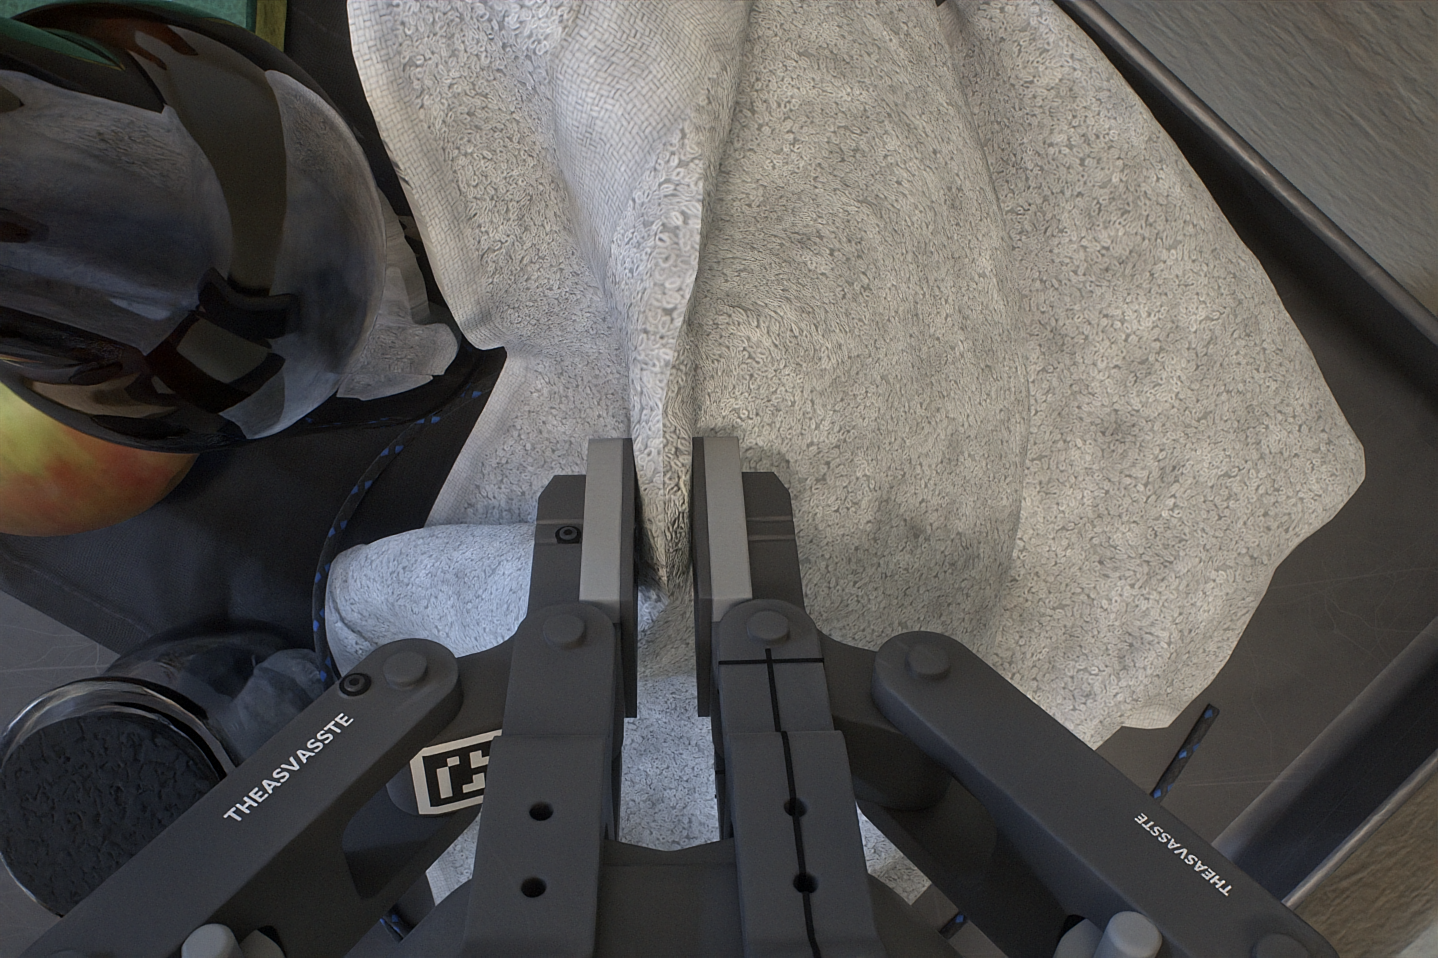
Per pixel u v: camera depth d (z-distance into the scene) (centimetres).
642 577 18.5
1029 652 28.6
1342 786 29.9
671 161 16.5
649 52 16.5
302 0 27.9
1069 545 27.6
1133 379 25.7
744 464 19.7
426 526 29.9
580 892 11.6
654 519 17.4
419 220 19.5
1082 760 13.3
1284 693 30.8
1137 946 11.7
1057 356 26.3
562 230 20.6
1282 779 31.2
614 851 12.8
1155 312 25.2
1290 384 26.4
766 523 16.9
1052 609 28.1
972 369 23.9
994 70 25.3
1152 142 24.8
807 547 21.3
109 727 23.6
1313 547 30.0
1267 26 39.2
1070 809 12.8
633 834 31.1
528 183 19.9
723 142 17.3
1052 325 26.2
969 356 23.9
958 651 14.5
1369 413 29.2
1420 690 29.9
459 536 25.4
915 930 12.0
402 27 17.6
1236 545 26.7
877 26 24.0
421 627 25.8
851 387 20.8
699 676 16.3
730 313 19.2
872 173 22.6
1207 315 25.4
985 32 24.8
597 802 12.4
